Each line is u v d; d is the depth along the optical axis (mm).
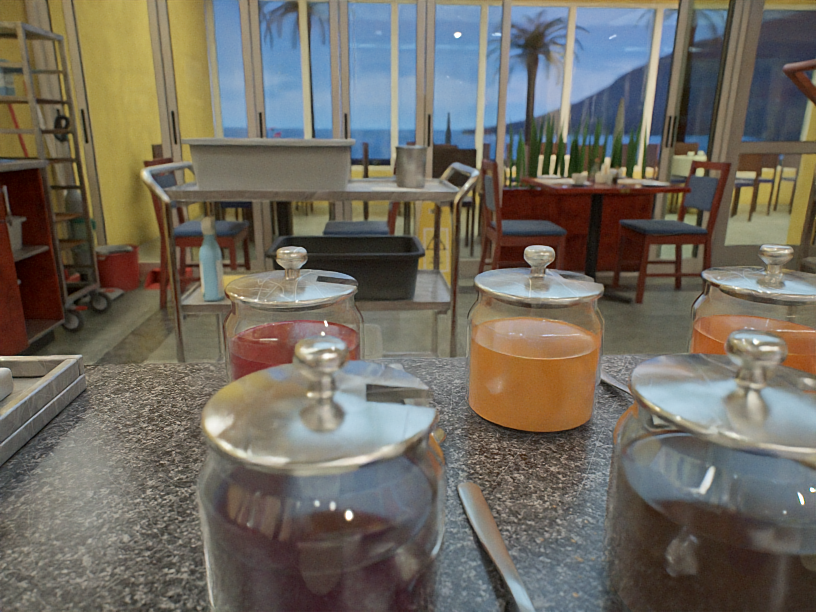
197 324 3340
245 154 1661
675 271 4201
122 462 335
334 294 345
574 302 344
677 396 212
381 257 1748
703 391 213
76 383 414
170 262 1640
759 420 194
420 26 3990
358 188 1903
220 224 3731
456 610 233
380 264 1773
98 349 2951
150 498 302
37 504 298
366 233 3561
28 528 280
